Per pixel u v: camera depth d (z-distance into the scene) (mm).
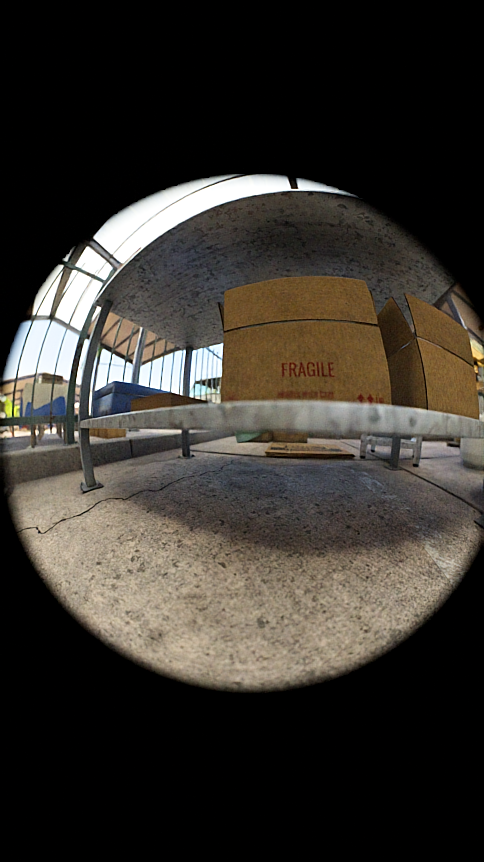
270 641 59
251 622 87
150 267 219
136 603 74
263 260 272
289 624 80
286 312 211
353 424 102
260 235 175
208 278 340
